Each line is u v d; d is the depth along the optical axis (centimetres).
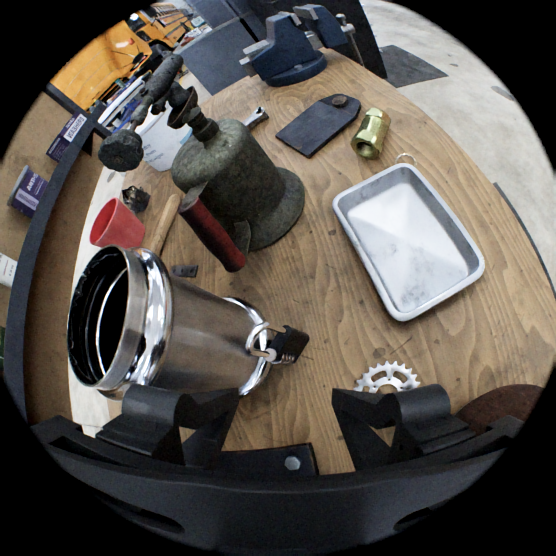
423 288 25.3
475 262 21.7
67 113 47.5
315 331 29.3
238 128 26.4
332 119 38.8
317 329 29.3
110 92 358.2
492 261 22.4
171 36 452.7
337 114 38.7
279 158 42.2
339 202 30.8
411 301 25.5
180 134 53.0
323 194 35.6
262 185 30.7
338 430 23.8
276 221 34.3
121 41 265.5
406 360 23.8
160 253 46.3
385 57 171.6
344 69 46.2
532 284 18.8
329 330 28.7
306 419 25.8
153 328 15.1
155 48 361.6
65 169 36.1
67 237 44.1
